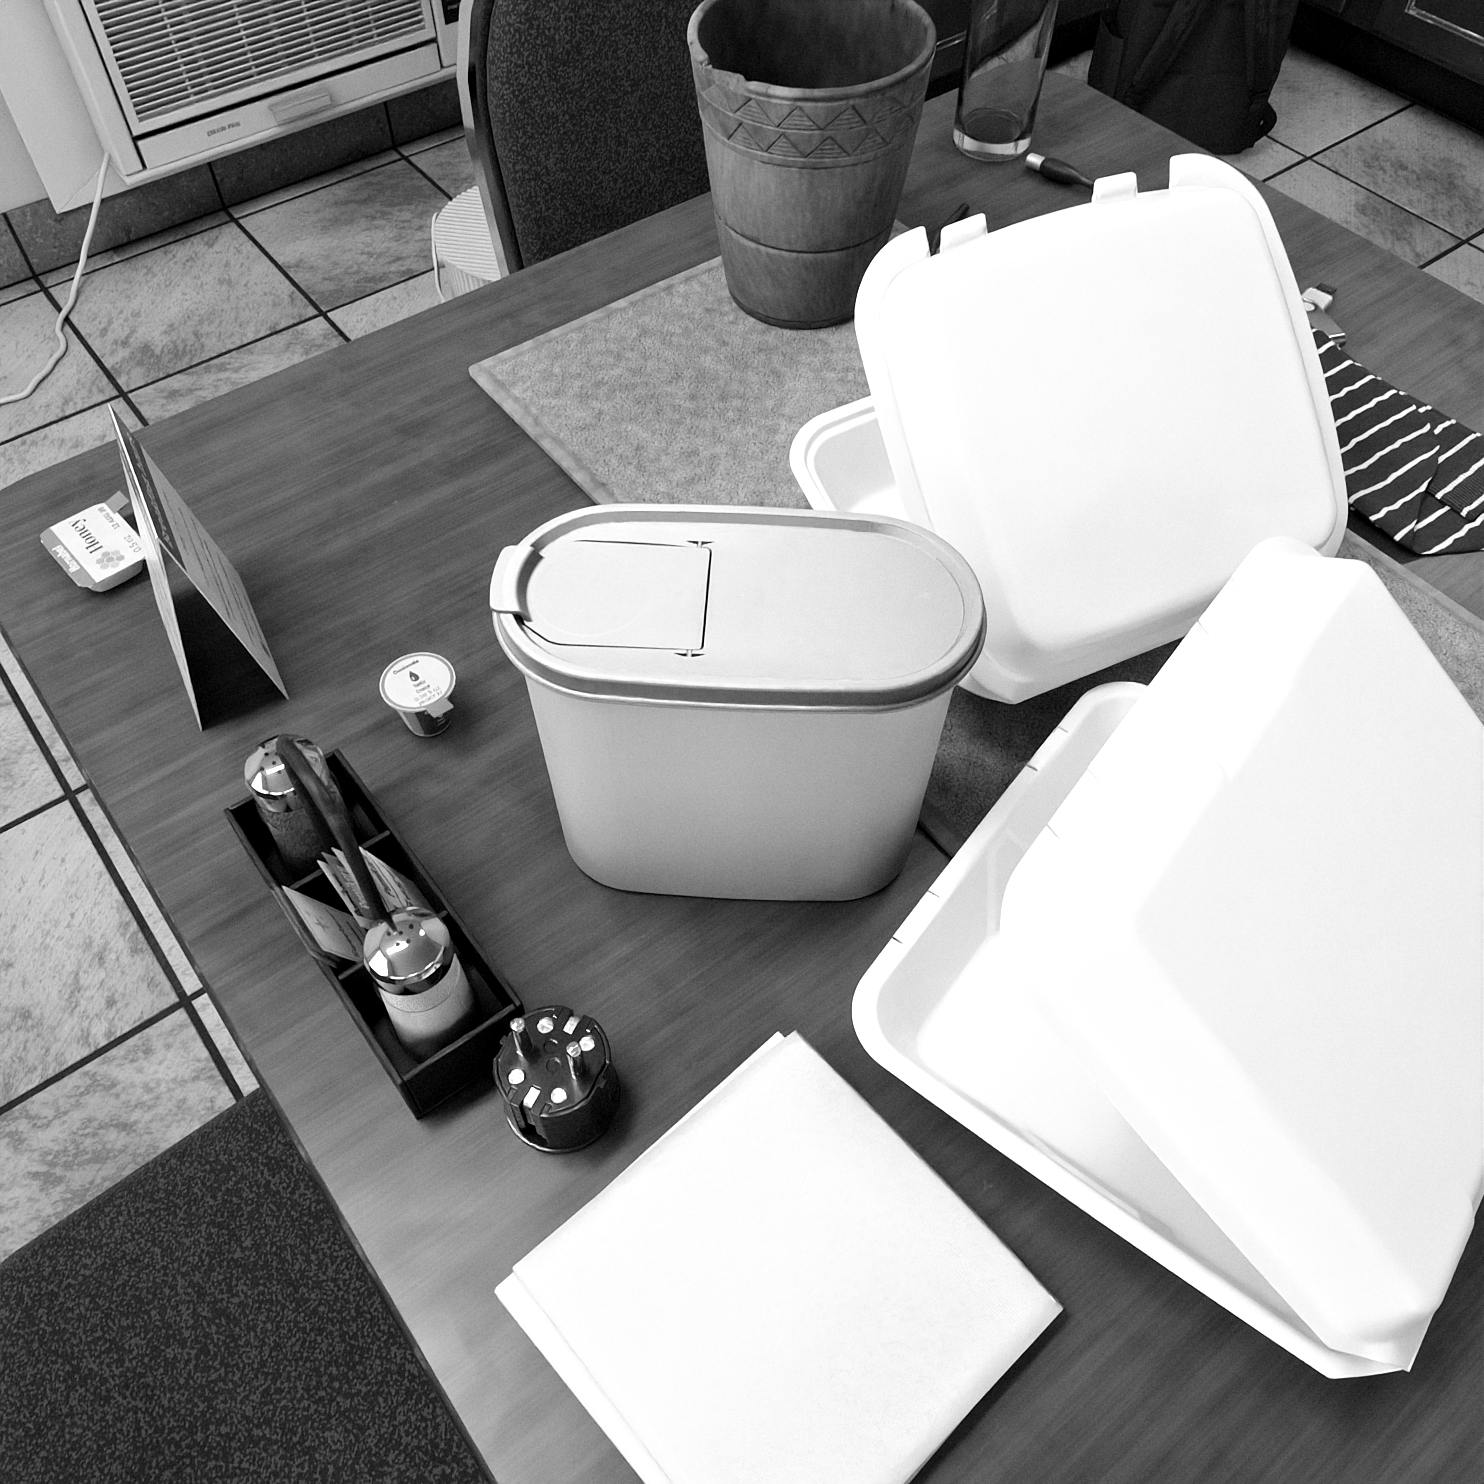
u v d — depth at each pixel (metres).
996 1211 0.522
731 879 0.587
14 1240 1.232
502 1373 0.485
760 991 0.578
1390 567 0.730
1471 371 0.841
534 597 0.491
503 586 0.486
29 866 1.475
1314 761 0.441
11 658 1.655
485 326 0.860
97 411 1.940
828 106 0.709
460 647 0.695
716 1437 0.461
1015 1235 0.516
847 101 0.709
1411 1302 0.418
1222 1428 0.476
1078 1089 0.545
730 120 0.737
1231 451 0.606
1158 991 0.391
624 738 0.500
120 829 0.625
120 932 1.426
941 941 0.557
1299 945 0.421
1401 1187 0.422
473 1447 0.472
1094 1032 0.408
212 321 2.071
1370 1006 0.431
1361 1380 0.486
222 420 0.801
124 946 1.416
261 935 0.592
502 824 0.628
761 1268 0.495
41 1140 1.289
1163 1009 0.394
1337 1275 0.422
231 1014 0.569
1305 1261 0.423
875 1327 0.483
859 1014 0.522
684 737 0.496
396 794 0.638
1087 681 0.679
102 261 2.164
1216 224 0.600
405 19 2.156
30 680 0.681
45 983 1.389
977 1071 0.549
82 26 1.858
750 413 0.804
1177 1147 0.417
